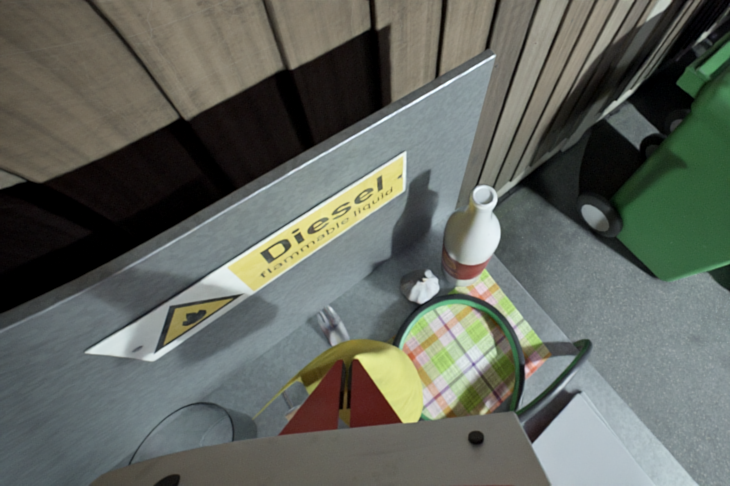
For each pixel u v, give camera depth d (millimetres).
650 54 1700
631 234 1691
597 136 2035
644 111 2156
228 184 551
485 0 641
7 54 308
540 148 1578
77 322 336
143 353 426
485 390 714
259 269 464
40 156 363
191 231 345
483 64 479
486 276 800
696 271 1537
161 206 490
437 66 683
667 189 1398
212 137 464
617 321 1646
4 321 304
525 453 167
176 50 367
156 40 349
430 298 768
